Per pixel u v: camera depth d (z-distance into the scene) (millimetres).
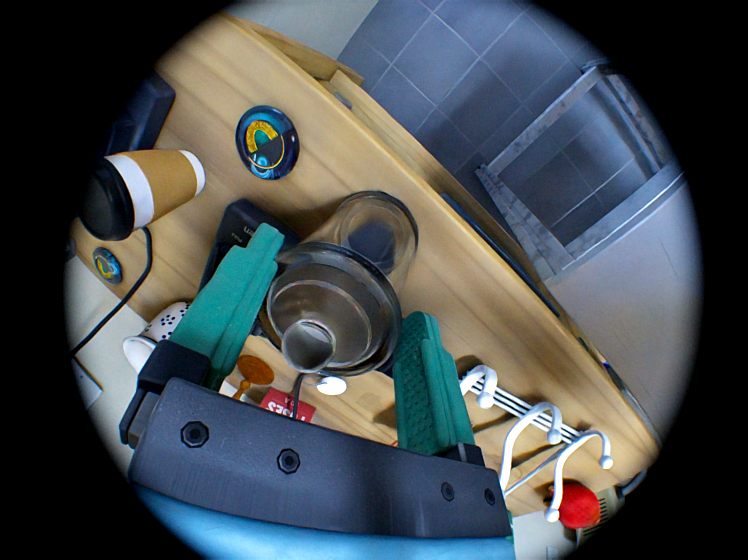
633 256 246
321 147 225
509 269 265
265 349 367
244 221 238
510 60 780
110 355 336
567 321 655
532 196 977
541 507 467
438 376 117
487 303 270
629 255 247
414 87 874
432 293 276
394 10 764
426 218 239
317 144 224
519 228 421
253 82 206
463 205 773
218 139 235
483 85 833
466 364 315
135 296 370
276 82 204
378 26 796
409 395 125
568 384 303
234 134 231
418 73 850
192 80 211
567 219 991
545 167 919
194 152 245
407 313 294
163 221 293
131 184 173
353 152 223
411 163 743
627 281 260
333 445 59
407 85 874
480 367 295
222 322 72
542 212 997
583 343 350
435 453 99
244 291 83
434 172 744
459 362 315
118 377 329
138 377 51
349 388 375
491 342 293
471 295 269
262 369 379
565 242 1034
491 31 748
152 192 191
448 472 72
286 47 431
